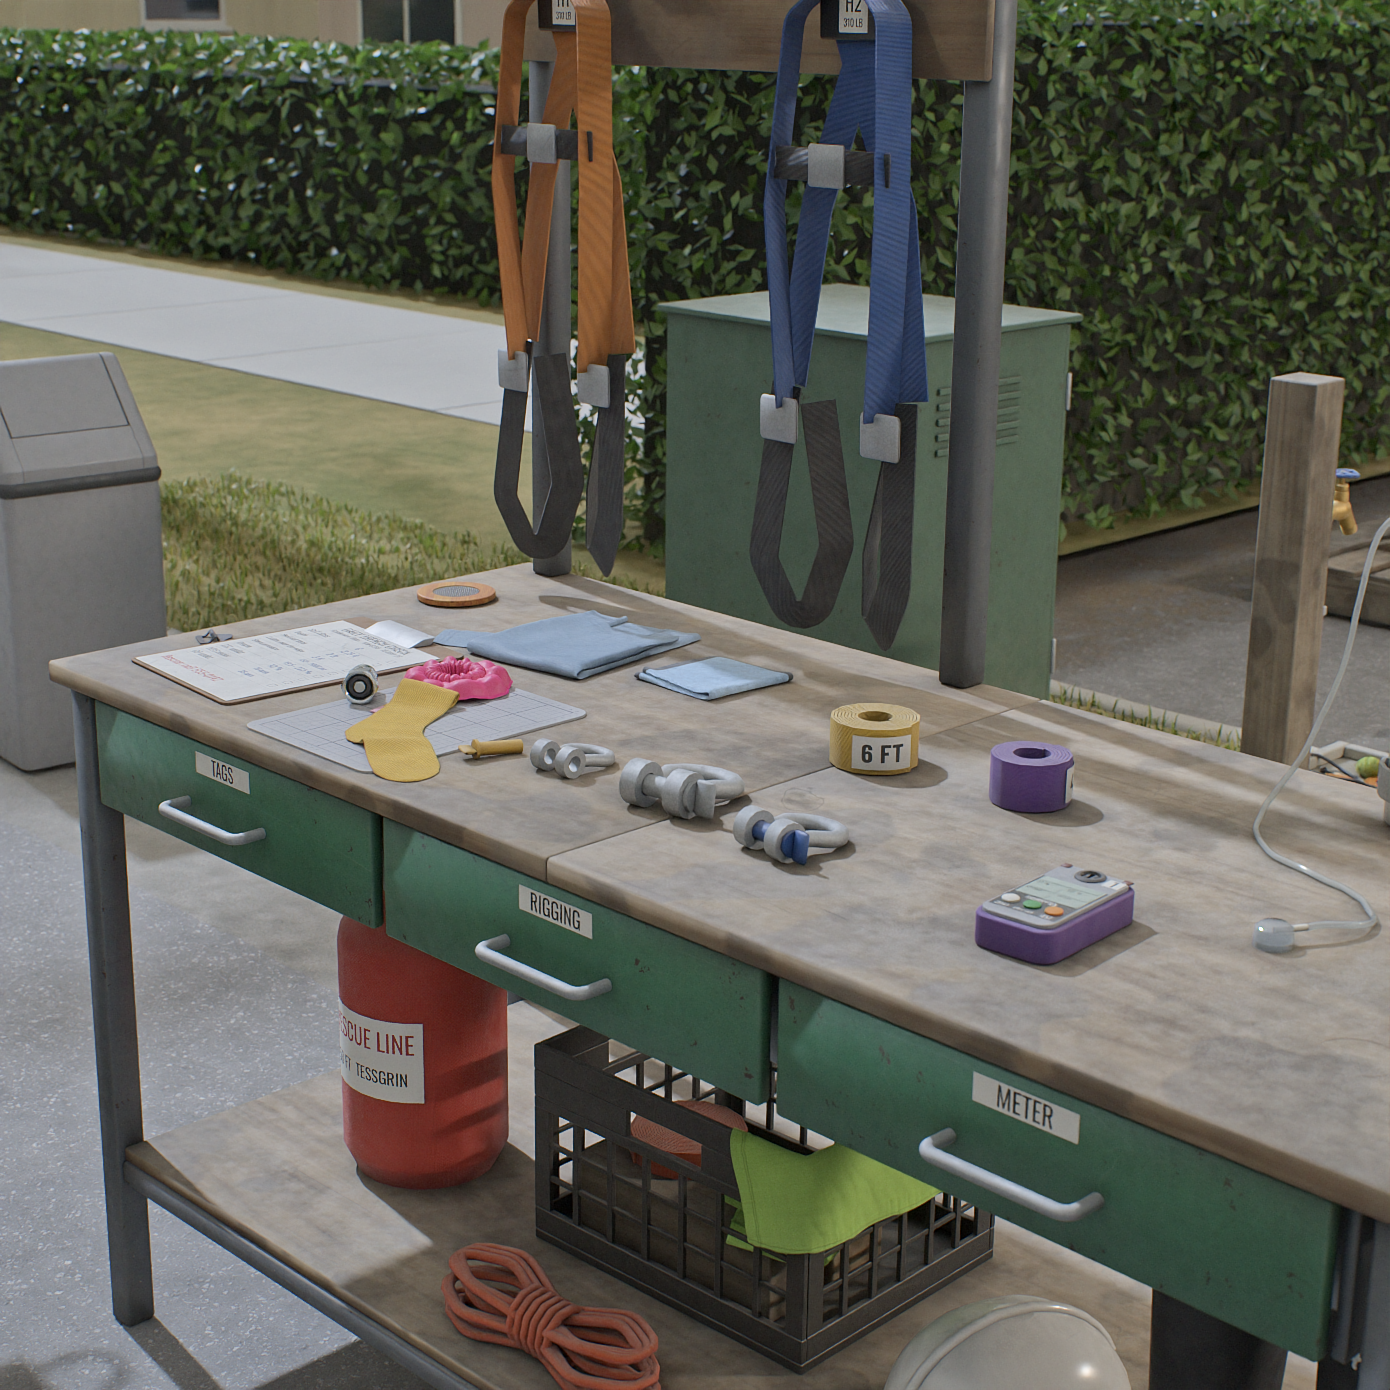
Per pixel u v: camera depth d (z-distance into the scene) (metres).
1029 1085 1.760
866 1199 2.409
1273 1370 2.004
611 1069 2.690
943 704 2.574
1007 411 4.385
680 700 2.576
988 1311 2.258
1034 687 4.648
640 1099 2.491
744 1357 2.436
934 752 2.411
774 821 2.098
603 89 2.749
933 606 4.365
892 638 2.594
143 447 4.949
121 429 4.943
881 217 2.447
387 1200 2.742
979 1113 1.802
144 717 2.565
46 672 4.912
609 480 2.870
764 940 1.929
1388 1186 1.542
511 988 2.201
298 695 2.577
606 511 2.880
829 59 2.572
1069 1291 2.568
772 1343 2.425
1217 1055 1.730
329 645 2.758
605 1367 2.344
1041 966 1.884
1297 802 2.275
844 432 4.284
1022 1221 1.792
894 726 2.333
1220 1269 1.664
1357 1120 1.632
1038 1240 2.672
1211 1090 1.674
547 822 2.195
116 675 2.643
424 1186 2.765
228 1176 2.793
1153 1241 1.703
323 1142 2.878
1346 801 2.279
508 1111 2.823
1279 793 2.300
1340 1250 1.652
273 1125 2.919
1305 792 2.304
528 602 2.979
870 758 2.328
